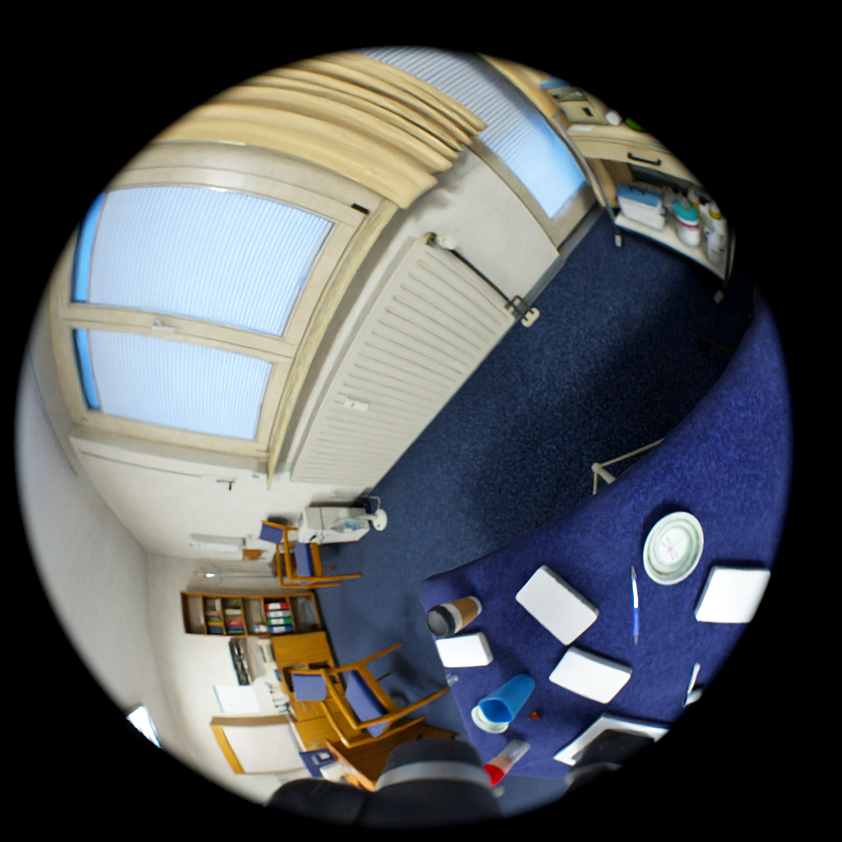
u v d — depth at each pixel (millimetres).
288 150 263
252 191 410
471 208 630
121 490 969
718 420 124
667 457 198
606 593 223
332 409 1075
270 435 1347
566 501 828
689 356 421
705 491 135
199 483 1279
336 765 480
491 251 797
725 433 113
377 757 592
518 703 202
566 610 249
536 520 919
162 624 1330
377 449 1405
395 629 1501
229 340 821
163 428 947
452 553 1252
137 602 1093
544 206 682
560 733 140
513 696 214
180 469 1121
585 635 223
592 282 758
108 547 848
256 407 1152
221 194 364
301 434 1296
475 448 1252
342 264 776
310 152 295
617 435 691
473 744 248
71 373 338
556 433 909
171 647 1203
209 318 717
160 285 486
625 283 619
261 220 523
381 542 1803
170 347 697
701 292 298
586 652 204
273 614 2281
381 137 292
